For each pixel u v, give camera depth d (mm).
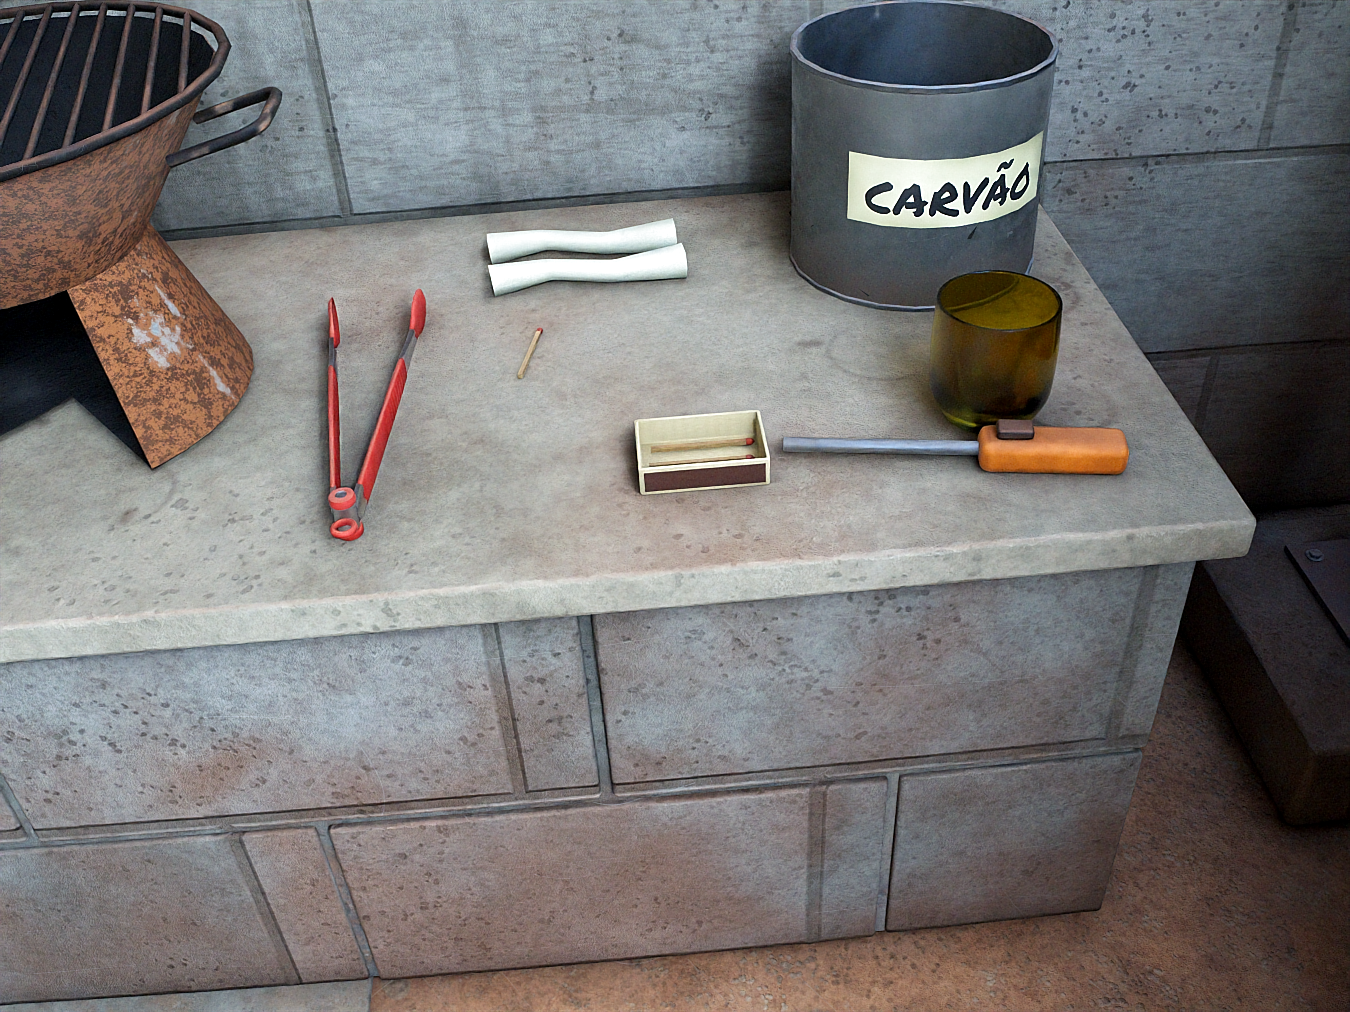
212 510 800
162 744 820
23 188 683
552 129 1085
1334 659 1086
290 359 940
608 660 802
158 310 839
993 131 872
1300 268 1221
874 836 931
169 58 863
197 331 869
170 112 723
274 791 855
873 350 911
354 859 904
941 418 841
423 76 1049
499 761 852
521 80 1058
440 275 1032
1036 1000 969
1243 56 1087
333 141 1077
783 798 896
